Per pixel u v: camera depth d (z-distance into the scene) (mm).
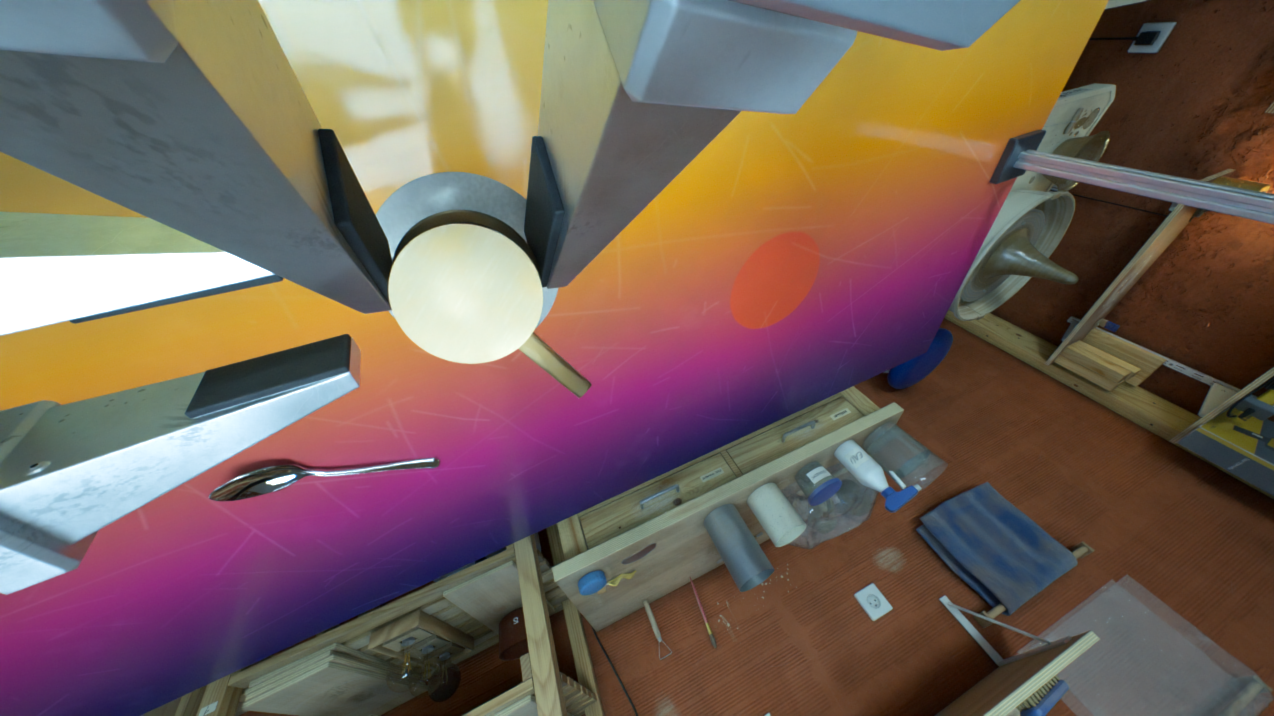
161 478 88
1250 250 1269
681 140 54
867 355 733
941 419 1672
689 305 469
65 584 361
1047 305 1823
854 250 533
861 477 1037
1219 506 1306
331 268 61
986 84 450
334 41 227
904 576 1248
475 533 570
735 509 1020
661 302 449
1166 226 1287
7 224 68
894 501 982
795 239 475
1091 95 1069
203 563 409
